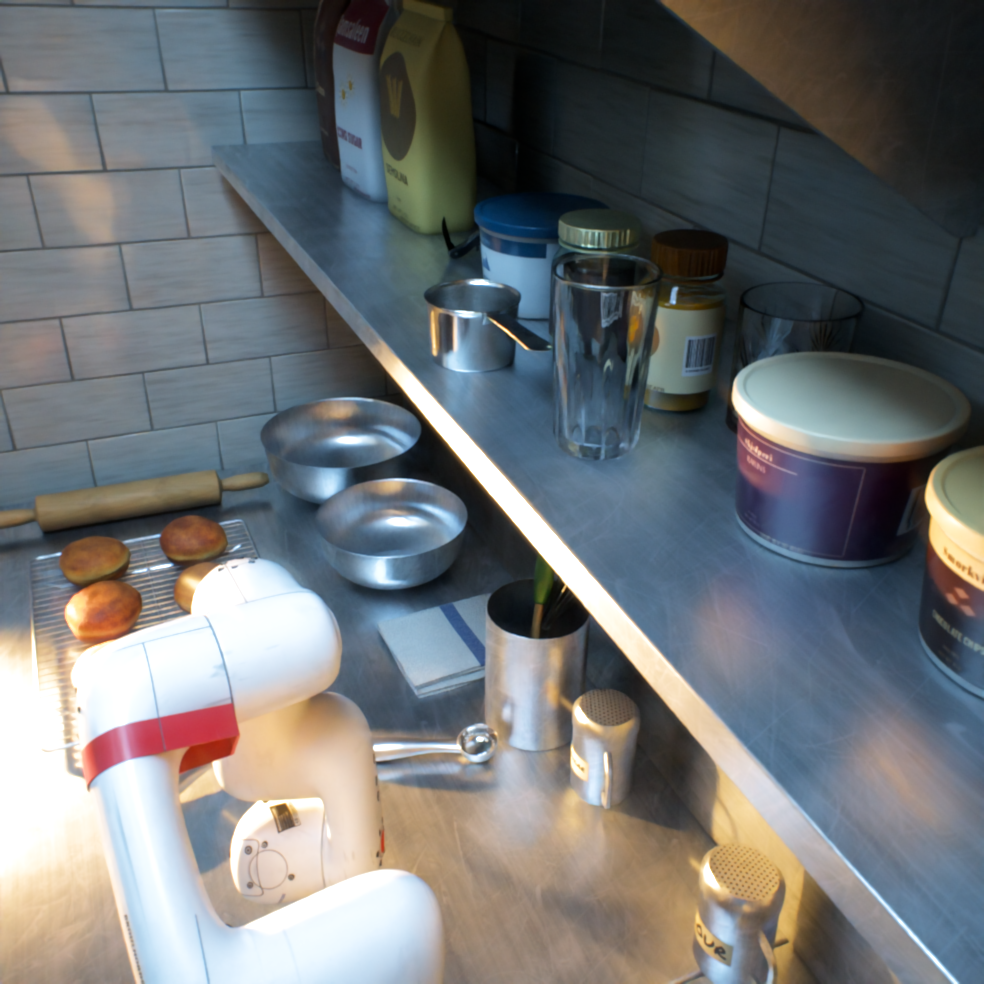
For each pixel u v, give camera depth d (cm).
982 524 47.5
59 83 148.1
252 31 154.3
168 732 65.9
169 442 176.9
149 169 157.2
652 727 118.3
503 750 121.4
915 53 61.1
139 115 153.4
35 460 169.8
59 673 133.2
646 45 100.6
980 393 71.0
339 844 84.5
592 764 111.7
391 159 119.7
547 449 72.0
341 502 155.7
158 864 62.0
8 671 133.6
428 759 120.0
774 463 58.0
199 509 168.5
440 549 142.7
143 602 146.3
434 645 136.0
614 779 112.4
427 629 139.0
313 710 83.2
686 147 97.2
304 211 125.3
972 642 49.2
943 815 43.8
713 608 55.9
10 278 156.5
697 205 97.0
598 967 97.7
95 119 151.8
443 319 82.0
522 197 98.9
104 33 147.6
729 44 56.2
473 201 118.0
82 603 134.8
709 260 72.0
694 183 96.9
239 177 139.0
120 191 156.8
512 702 118.6
